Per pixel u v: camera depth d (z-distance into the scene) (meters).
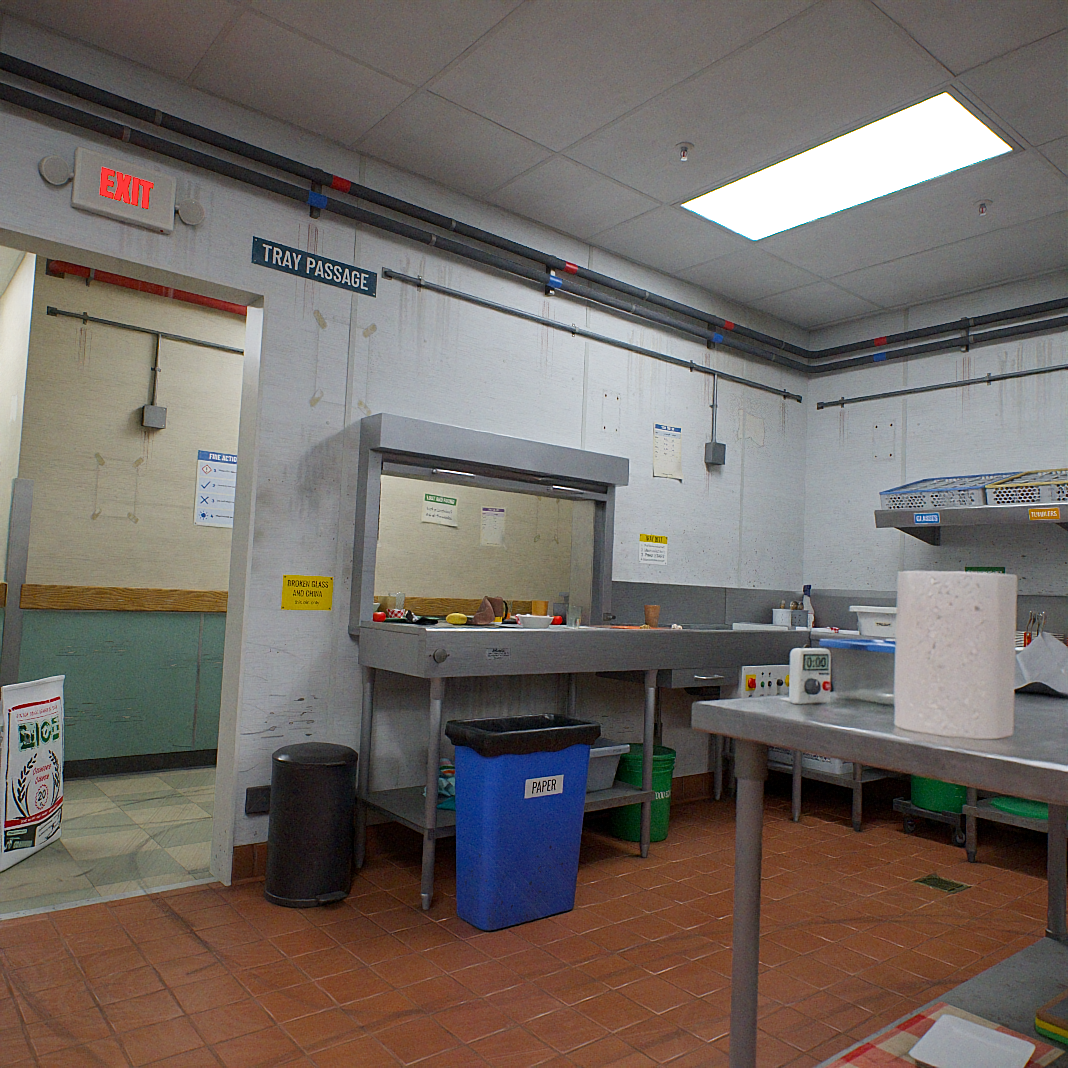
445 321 3.536
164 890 2.845
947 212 3.574
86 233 2.686
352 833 2.910
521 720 2.978
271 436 3.055
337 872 2.817
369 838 3.257
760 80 2.721
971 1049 1.557
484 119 3.018
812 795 4.675
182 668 4.613
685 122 2.983
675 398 4.433
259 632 3.013
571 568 4.143
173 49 2.698
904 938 2.724
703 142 3.108
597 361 4.084
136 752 4.459
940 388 4.557
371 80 2.817
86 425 4.345
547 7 2.428
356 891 2.921
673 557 4.400
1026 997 1.789
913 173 3.267
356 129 3.128
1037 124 2.898
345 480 3.232
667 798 3.702
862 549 4.841
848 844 3.760
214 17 2.534
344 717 3.214
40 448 4.213
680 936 2.661
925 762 1.075
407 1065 1.884
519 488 3.649
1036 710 1.473
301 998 2.160
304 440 3.134
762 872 3.321
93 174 2.661
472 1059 1.916
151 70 2.812
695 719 1.368
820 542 5.055
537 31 2.534
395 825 3.330
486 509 5.926
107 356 4.413
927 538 4.467
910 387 4.689
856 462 4.910
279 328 3.081
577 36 2.547
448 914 2.754
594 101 2.879
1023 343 4.245
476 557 5.867
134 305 4.501
